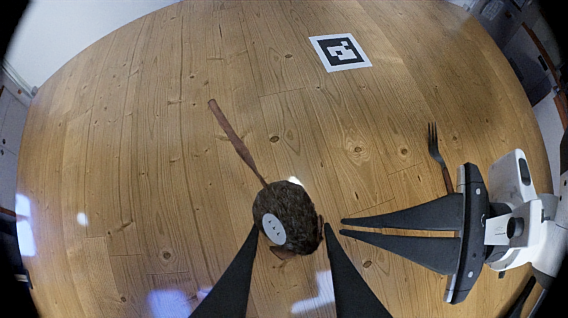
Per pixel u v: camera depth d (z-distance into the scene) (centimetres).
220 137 29.7
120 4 33.3
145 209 25.8
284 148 29.4
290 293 23.2
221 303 11.3
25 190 23.0
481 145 31.2
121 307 19.9
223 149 29.1
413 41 39.1
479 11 105.2
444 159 29.8
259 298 22.9
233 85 32.6
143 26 38.8
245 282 13.2
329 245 16.6
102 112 30.7
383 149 29.9
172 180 27.4
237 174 28.1
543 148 33.3
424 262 14.0
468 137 31.6
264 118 30.8
